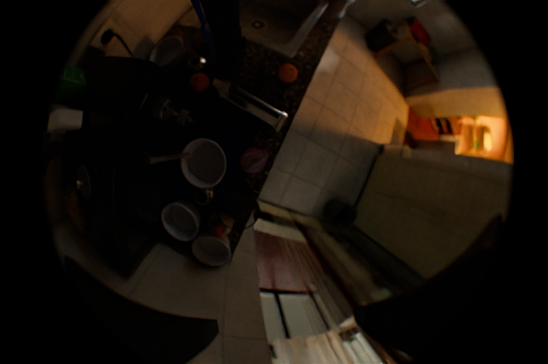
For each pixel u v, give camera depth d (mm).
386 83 1498
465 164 542
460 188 438
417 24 526
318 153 1425
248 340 173
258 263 1487
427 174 795
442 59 681
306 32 377
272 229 1417
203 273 348
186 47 314
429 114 1444
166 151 267
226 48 235
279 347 633
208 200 378
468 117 940
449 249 360
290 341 727
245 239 663
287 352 593
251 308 291
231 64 343
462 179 433
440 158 894
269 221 1384
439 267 366
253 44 359
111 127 108
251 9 458
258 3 454
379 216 1163
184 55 312
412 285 610
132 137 143
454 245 332
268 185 1374
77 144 78
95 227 106
